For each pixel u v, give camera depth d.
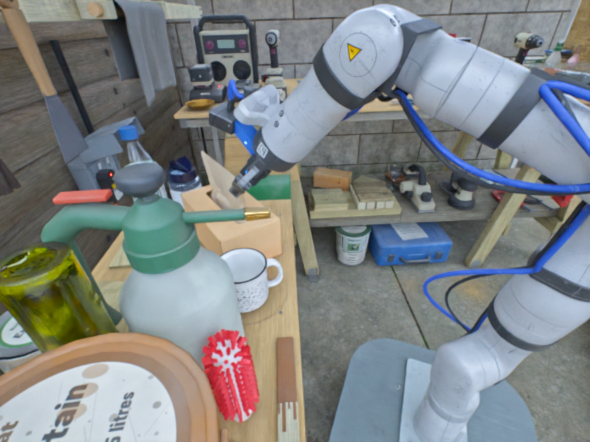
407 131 2.142
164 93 1.653
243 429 0.381
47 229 0.296
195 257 0.337
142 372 0.220
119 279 0.607
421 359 0.904
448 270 1.642
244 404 0.353
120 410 0.199
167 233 0.293
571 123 0.238
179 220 0.301
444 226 1.979
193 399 0.204
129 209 0.300
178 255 0.305
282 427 0.375
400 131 2.140
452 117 0.302
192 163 2.089
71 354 0.234
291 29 1.764
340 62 0.302
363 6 1.717
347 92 0.320
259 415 0.394
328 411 1.073
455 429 0.640
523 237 1.864
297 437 0.366
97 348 0.238
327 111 0.355
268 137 0.415
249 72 1.407
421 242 1.621
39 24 0.817
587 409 1.058
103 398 0.206
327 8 1.715
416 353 0.920
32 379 0.218
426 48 0.313
